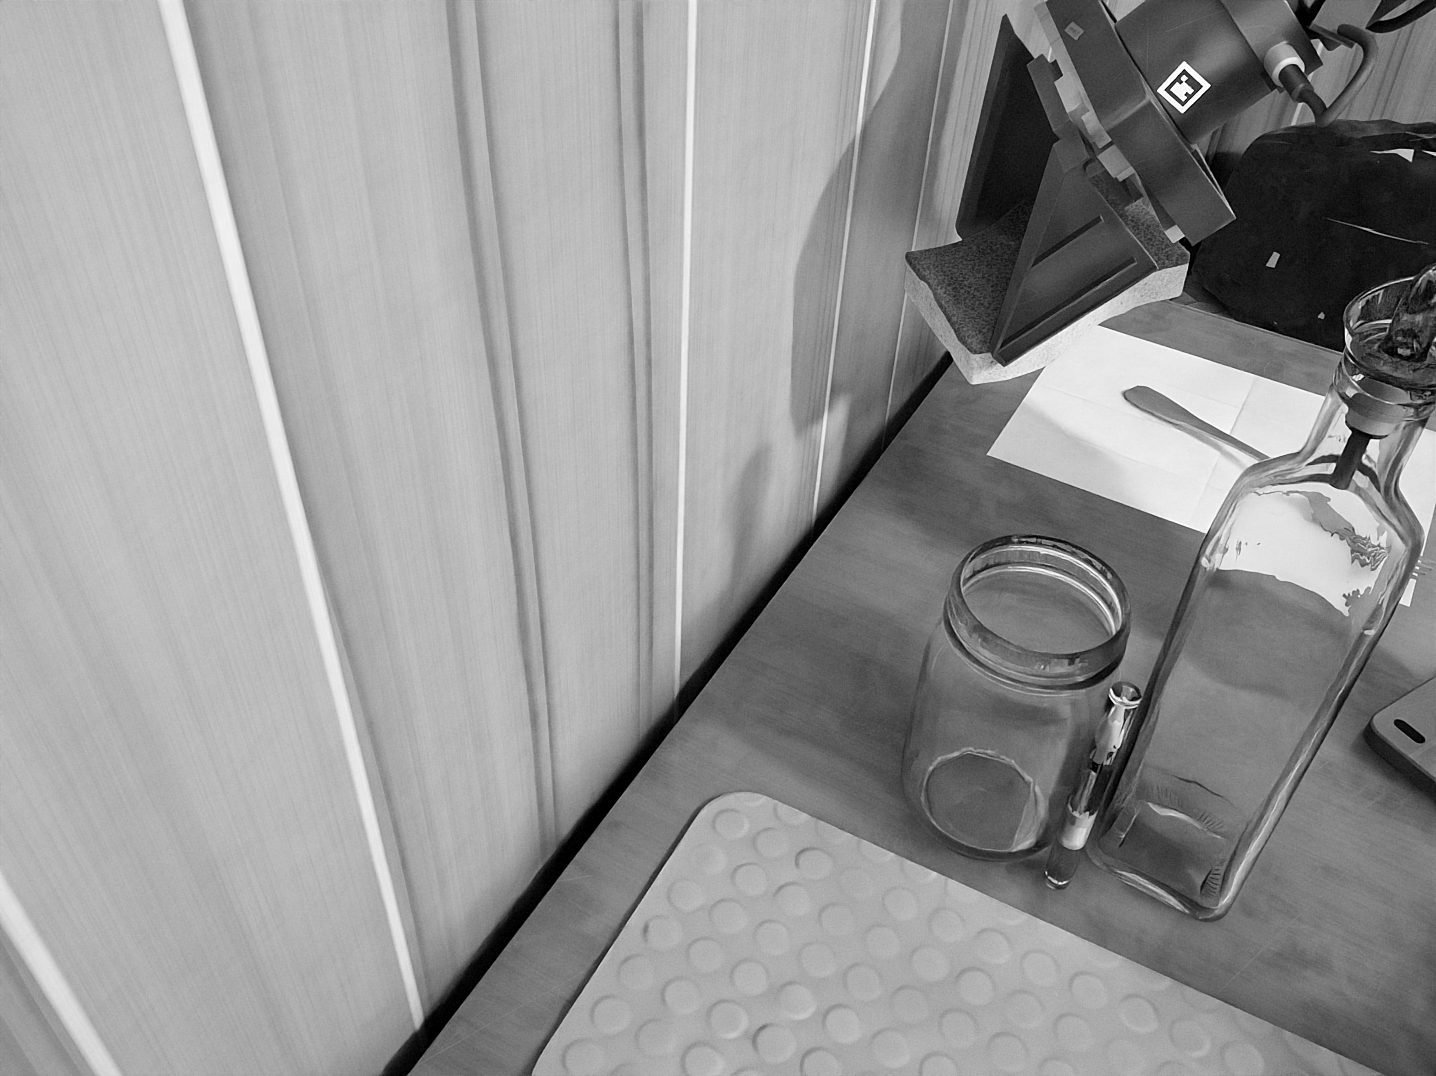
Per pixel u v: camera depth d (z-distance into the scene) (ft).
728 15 1.478
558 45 1.213
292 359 1.051
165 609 1.027
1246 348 2.860
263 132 0.938
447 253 1.180
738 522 2.122
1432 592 2.326
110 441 0.918
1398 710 2.080
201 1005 1.271
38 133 0.784
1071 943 1.785
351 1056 1.596
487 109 1.155
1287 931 1.825
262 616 1.136
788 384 2.092
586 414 1.526
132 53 0.820
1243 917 1.839
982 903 1.825
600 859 1.871
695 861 1.859
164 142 0.866
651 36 1.350
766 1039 1.672
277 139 0.952
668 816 1.928
